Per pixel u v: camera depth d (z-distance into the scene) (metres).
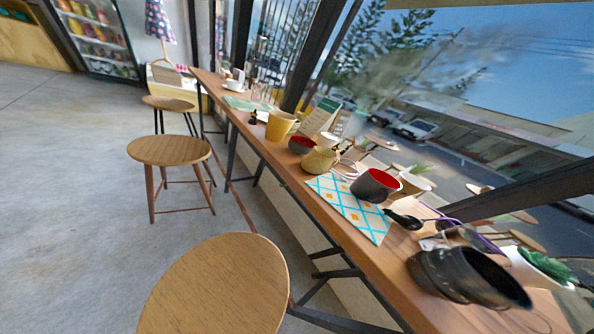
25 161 0.943
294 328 0.702
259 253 0.391
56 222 0.747
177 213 0.975
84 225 0.772
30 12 1.677
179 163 0.577
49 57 1.971
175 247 0.818
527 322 0.212
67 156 1.063
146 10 2.011
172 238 0.849
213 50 1.737
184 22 2.476
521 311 0.225
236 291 0.313
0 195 0.765
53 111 1.397
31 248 0.649
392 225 0.299
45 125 1.230
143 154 0.549
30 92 1.519
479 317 0.195
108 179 1.018
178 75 1.949
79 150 1.135
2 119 1.147
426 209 0.406
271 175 1.213
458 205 0.421
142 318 0.248
